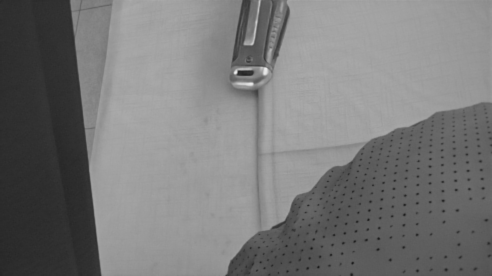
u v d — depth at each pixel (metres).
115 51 0.514
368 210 0.270
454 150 0.275
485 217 0.245
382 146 0.306
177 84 0.480
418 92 0.414
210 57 0.480
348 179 0.297
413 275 0.241
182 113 0.469
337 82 0.436
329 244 0.269
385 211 0.265
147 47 0.504
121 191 0.459
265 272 0.281
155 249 0.432
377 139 0.319
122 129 0.481
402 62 0.426
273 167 0.426
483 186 0.255
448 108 0.403
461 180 0.260
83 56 1.553
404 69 0.424
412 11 0.439
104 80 0.510
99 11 1.595
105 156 0.476
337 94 0.433
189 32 0.496
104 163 0.474
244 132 0.445
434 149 0.281
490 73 0.403
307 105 0.437
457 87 0.407
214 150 0.447
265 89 0.452
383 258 0.250
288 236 0.291
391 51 0.432
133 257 0.435
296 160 0.423
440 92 0.409
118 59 0.509
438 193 0.260
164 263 0.426
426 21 0.432
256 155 0.435
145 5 0.523
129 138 0.475
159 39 0.503
